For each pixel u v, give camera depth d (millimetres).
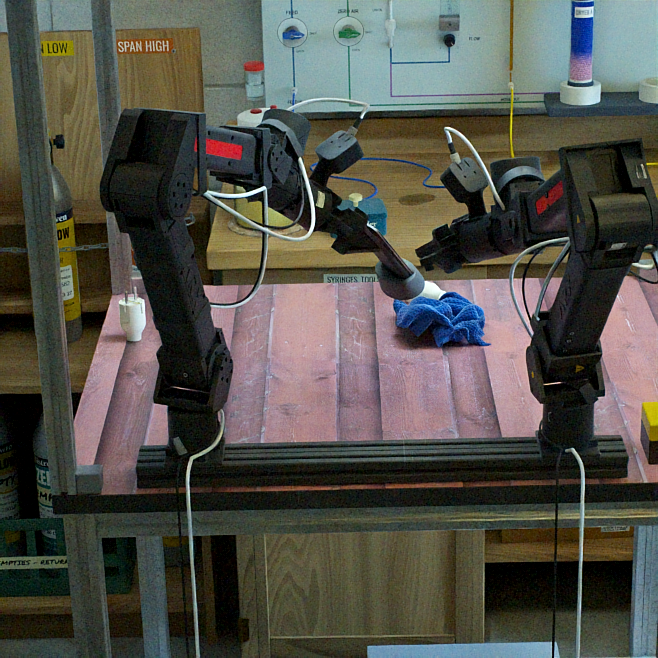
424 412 2395
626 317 2680
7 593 3558
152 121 2043
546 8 3287
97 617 2282
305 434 2344
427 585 3283
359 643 3327
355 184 3328
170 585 3587
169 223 2043
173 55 3427
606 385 2458
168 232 2039
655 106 3250
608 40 3307
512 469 2208
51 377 2153
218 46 3439
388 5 3291
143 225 2037
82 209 3484
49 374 2146
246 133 2211
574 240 1984
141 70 3440
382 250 2420
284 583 3288
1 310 3533
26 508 3764
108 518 2229
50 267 2093
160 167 2012
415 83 3345
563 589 3703
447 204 3207
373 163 3443
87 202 3523
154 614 3030
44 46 3426
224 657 3504
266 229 2109
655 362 2525
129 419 2401
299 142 2310
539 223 2147
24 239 3575
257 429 2362
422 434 2334
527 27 3301
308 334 2654
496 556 3504
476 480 2208
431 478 2207
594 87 3260
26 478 3790
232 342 2634
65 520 2230
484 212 2329
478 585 3275
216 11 3414
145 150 2045
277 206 2315
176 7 3412
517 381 2479
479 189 2320
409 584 3284
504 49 3317
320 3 3292
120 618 3564
